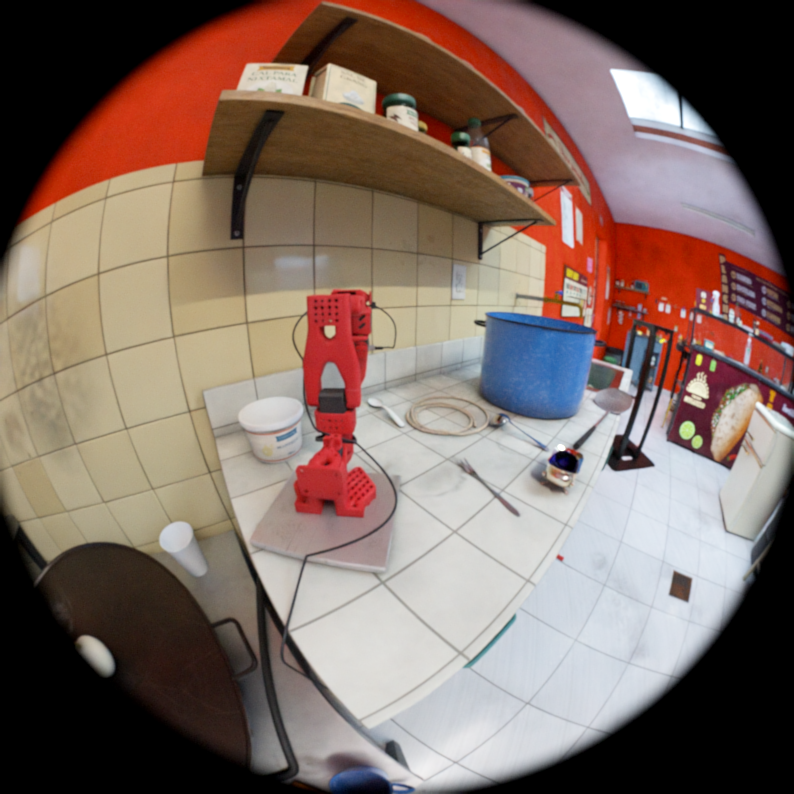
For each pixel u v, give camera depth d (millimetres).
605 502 1277
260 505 325
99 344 289
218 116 162
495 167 800
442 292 804
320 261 542
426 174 450
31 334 146
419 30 334
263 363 531
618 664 343
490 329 617
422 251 708
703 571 466
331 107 214
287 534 272
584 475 372
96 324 275
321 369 325
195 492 488
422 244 700
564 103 852
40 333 168
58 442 232
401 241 655
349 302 303
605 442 457
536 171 825
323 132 272
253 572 572
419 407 631
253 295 475
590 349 512
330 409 341
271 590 209
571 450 381
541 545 261
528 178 920
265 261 468
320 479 273
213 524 533
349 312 306
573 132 1189
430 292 773
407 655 156
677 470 1353
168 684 84
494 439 496
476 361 978
